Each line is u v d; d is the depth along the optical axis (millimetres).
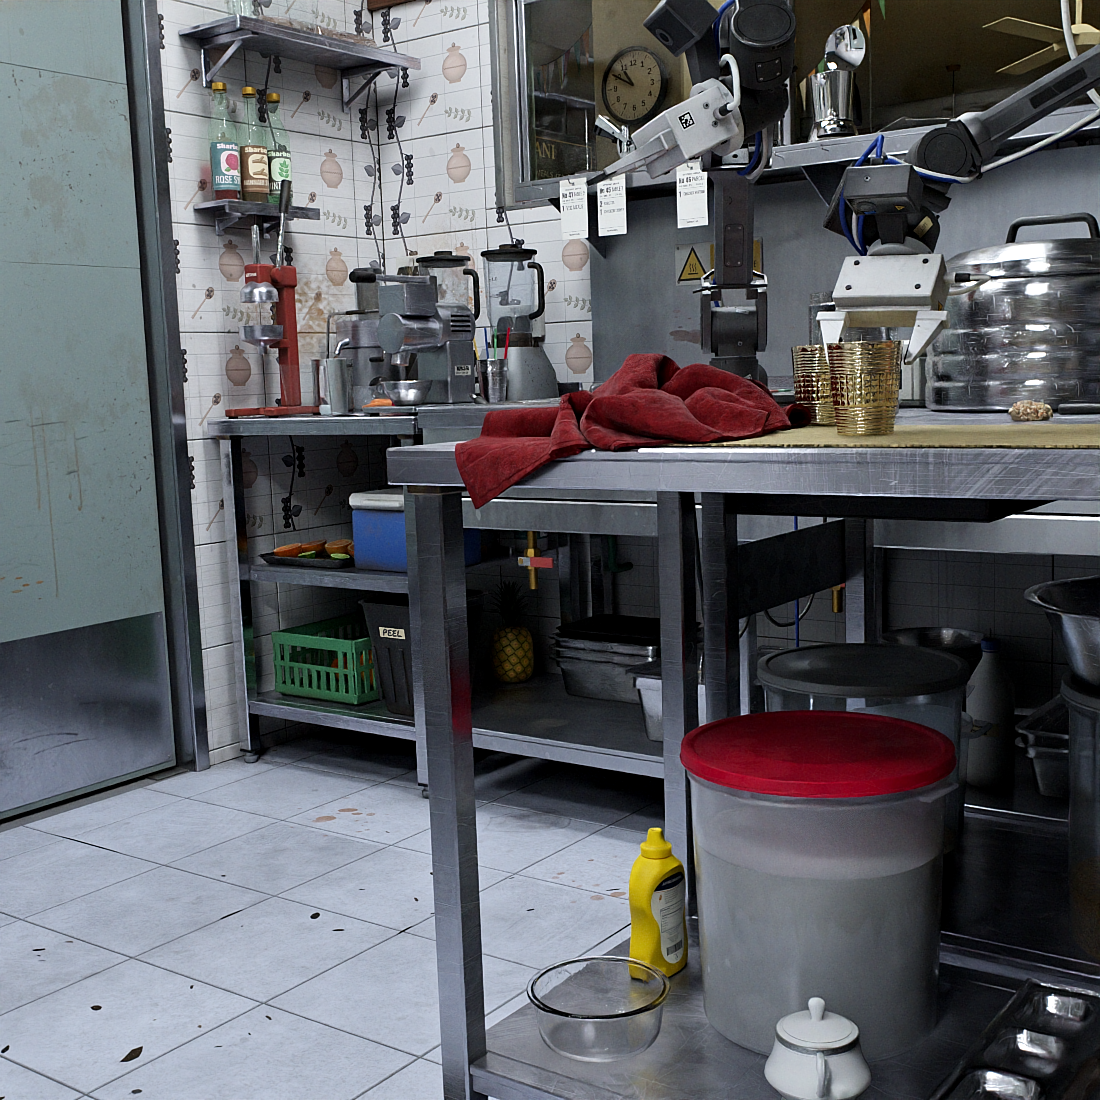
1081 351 1806
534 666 3901
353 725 3372
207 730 3583
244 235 3608
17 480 3167
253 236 3462
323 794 3317
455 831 1549
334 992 2240
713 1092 1504
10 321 3134
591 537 3614
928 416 1832
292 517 3792
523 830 3002
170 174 3408
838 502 1943
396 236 4003
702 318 1778
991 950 1839
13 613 3174
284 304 3554
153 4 3327
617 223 3132
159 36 3363
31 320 3177
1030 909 1971
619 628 3444
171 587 3514
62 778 3298
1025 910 1968
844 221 1434
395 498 3312
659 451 1306
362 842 2962
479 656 4016
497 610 3954
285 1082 1957
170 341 3414
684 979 1785
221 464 3524
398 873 2768
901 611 3236
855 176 1365
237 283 3596
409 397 3186
